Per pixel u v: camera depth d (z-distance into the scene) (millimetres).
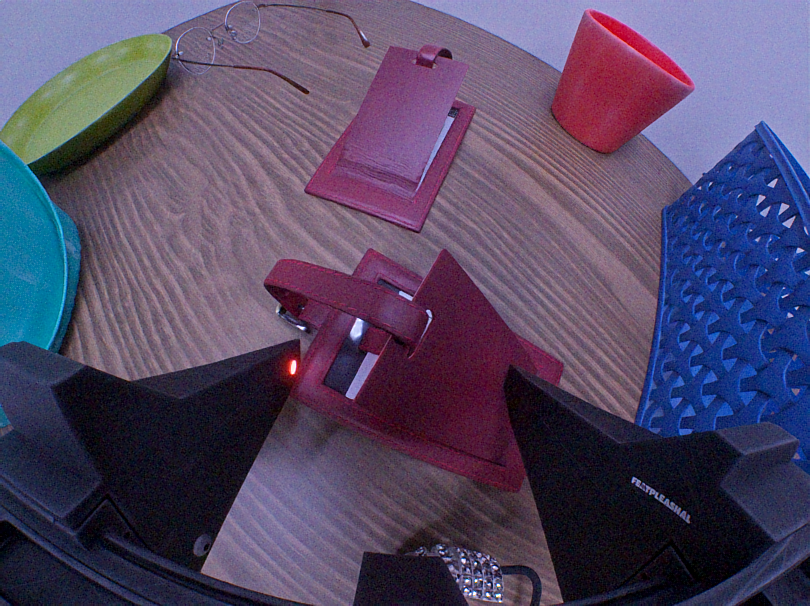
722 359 95
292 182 150
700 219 145
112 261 119
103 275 116
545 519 64
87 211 125
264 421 76
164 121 156
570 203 177
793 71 92
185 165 145
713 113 170
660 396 126
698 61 148
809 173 126
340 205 149
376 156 143
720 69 138
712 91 157
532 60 255
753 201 98
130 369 106
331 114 172
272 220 141
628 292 163
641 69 119
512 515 114
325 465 111
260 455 108
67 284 99
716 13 108
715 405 88
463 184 166
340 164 147
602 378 141
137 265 122
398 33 231
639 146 234
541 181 179
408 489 113
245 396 66
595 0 168
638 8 149
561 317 148
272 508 101
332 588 93
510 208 165
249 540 94
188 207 137
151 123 154
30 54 106
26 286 75
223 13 228
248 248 135
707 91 161
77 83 150
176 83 172
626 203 192
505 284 148
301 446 112
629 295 162
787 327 64
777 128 130
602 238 173
